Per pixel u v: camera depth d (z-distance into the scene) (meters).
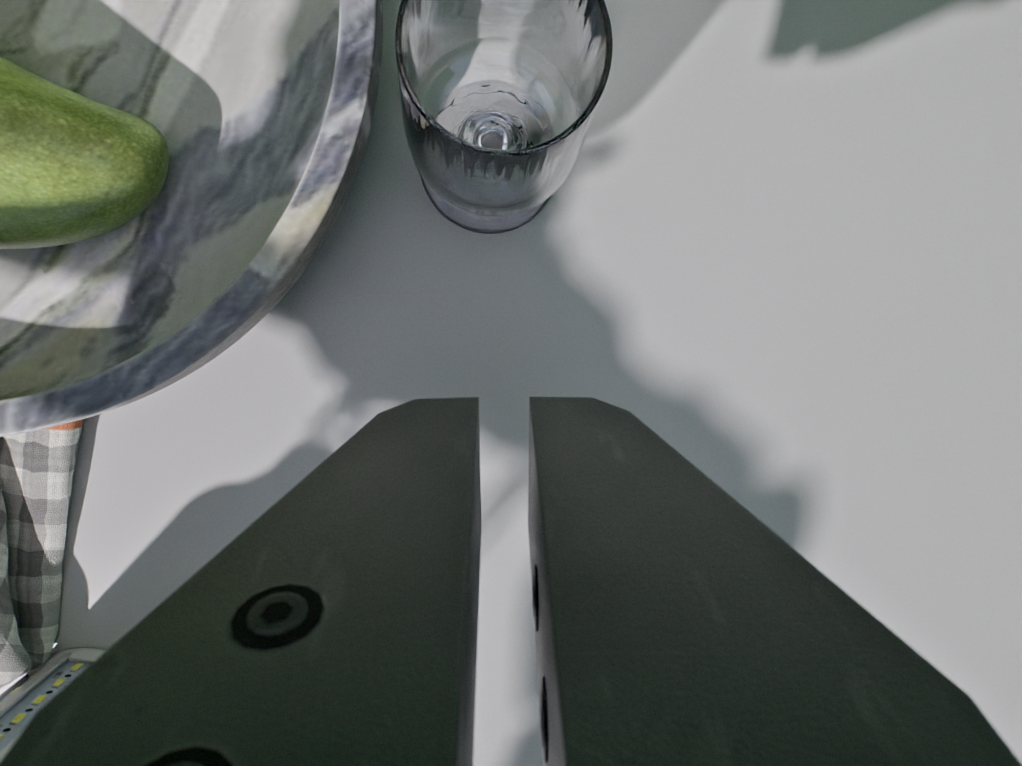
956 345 0.308
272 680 0.057
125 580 0.294
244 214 0.264
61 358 0.261
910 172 0.298
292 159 0.260
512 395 0.297
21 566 0.284
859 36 0.291
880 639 0.061
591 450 0.091
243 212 0.264
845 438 0.309
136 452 0.288
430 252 0.288
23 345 0.263
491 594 0.305
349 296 0.287
